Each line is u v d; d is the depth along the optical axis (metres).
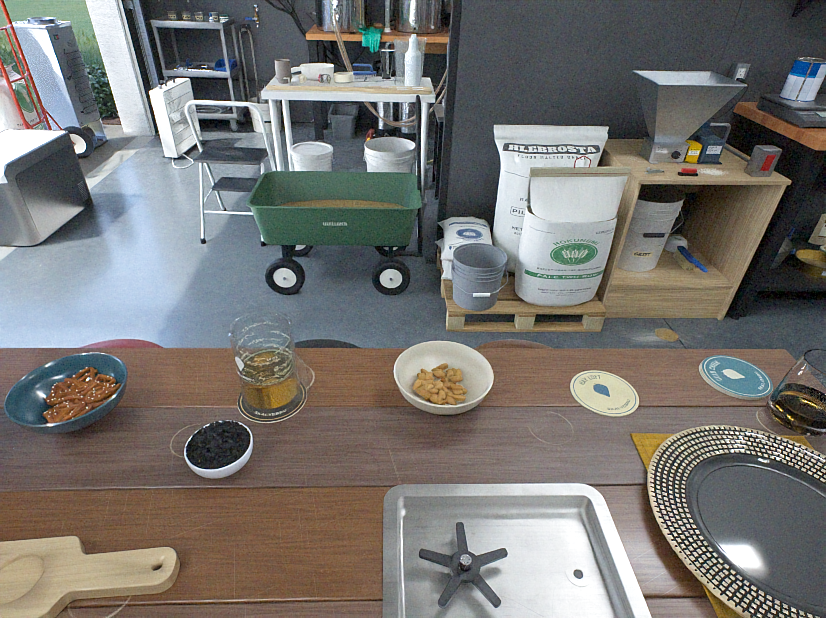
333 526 0.599
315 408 0.751
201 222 3.104
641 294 2.513
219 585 0.542
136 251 3.026
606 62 2.411
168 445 0.690
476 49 2.364
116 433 0.705
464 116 2.532
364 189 2.827
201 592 0.536
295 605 0.527
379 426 0.726
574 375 0.824
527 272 2.340
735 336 2.486
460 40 2.342
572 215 2.168
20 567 0.544
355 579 0.550
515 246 2.549
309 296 2.682
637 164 2.302
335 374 0.812
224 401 0.759
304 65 2.937
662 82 2.295
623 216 2.289
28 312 2.509
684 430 0.709
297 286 2.655
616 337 2.457
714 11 2.307
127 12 4.371
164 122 4.128
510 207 2.480
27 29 3.854
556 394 0.787
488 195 2.770
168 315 2.516
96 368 0.764
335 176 2.792
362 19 4.361
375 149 3.194
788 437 0.725
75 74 4.166
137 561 0.543
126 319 2.481
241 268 2.898
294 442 0.699
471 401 0.696
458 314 2.406
